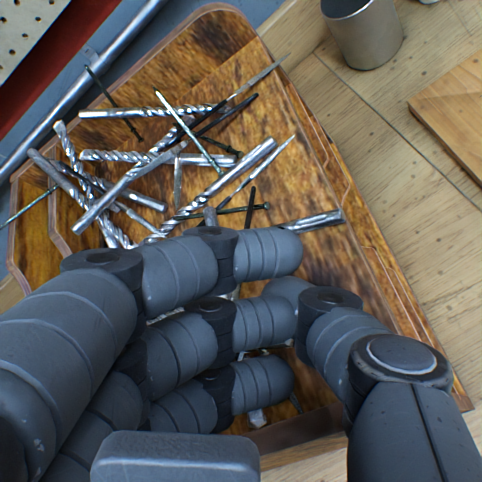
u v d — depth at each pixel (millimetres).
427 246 439
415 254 443
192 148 382
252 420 248
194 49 379
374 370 136
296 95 427
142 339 159
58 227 379
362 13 477
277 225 285
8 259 406
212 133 372
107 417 122
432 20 530
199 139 380
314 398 240
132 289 136
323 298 194
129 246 358
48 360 86
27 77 525
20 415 74
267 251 181
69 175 405
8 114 551
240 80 375
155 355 156
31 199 461
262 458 207
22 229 430
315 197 286
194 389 188
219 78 394
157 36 548
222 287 176
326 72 603
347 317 174
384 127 517
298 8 570
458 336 394
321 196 283
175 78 400
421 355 139
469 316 395
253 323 190
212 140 354
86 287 116
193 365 168
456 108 452
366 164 514
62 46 513
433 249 434
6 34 460
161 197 383
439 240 434
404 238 455
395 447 104
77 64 537
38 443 76
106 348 107
